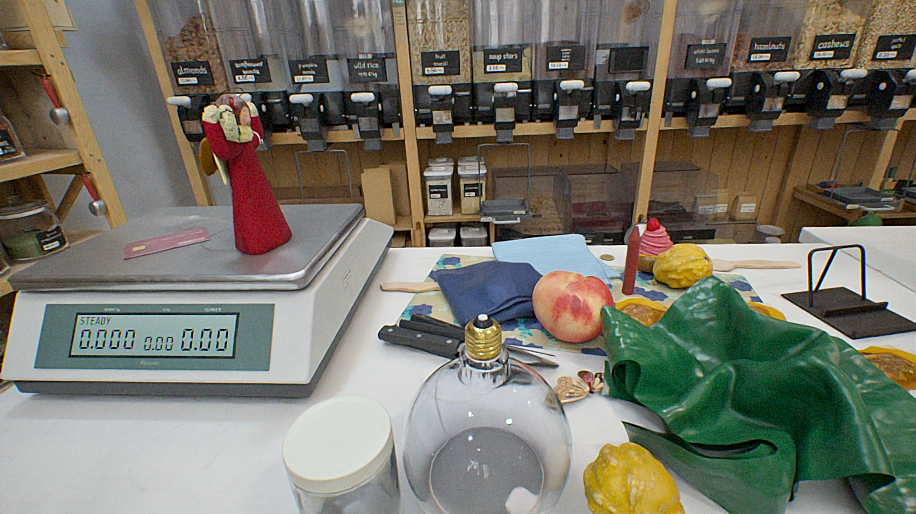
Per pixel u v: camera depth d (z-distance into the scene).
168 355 0.429
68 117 1.150
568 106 1.436
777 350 0.421
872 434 0.292
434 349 0.497
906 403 0.377
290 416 0.427
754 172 2.109
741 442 0.348
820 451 0.313
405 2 1.425
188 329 0.432
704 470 0.317
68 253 0.490
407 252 0.780
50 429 0.424
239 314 0.432
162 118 1.829
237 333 0.428
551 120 1.620
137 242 0.509
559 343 0.515
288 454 0.276
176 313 0.437
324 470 0.264
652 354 0.419
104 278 0.431
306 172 2.116
